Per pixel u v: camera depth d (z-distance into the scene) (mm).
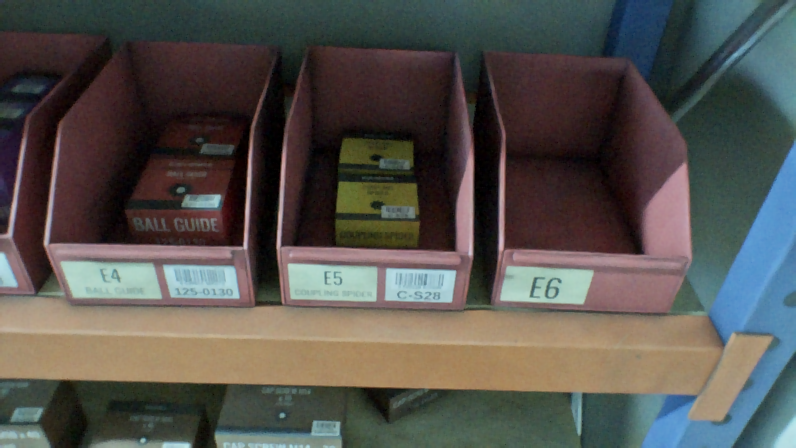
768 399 613
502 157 500
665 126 541
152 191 549
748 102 662
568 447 833
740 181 672
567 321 517
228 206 562
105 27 811
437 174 673
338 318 509
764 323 481
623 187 631
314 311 513
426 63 635
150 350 497
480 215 600
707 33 751
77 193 512
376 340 493
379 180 605
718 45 725
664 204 536
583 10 800
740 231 669
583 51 834
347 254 474
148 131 674
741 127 674
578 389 530
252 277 495
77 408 795
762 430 620
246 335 490
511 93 661
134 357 502
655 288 508
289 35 819
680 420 575
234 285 496
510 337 501
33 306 504
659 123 553
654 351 500
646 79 792
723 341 509
